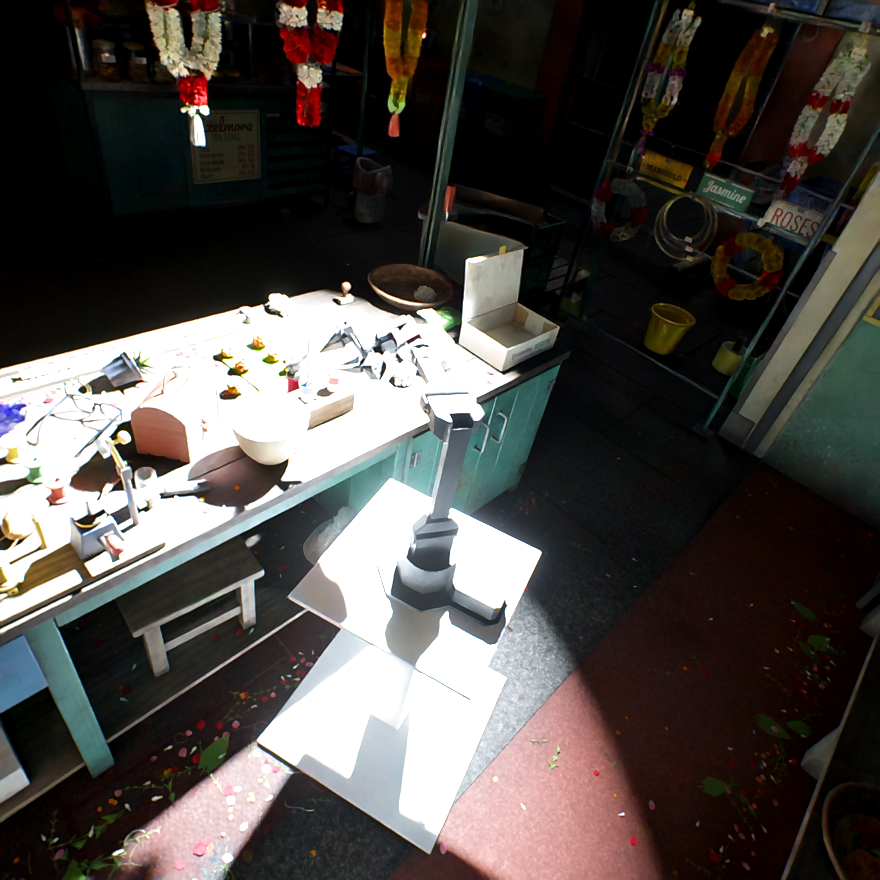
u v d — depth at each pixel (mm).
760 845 1660
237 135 3922
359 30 6932
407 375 1777
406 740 1690
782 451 3006
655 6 2617
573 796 1668
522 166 6152
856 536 2763
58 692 1236
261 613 1786
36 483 1278
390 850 1492
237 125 3886
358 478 1938
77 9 3124
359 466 1595
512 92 5517
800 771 1844
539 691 1889
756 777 1801
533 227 2639
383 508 1472
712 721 1917
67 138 3625
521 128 5791
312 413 1542
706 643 2147
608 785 1707
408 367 1805
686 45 2534
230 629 1730
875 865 1364
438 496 1172
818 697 2058
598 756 1766
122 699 1529
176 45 1399
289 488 1394
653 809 1676
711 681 2030
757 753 1862
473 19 1904
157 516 1267
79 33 3169
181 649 1659
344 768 1605
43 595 1068
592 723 1841
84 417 1455
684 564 2430
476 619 1264
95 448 1384
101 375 1587
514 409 2075
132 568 1166
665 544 2495
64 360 1580
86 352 1611
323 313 2044
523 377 1981
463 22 1928
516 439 2241
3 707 1126
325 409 1571
